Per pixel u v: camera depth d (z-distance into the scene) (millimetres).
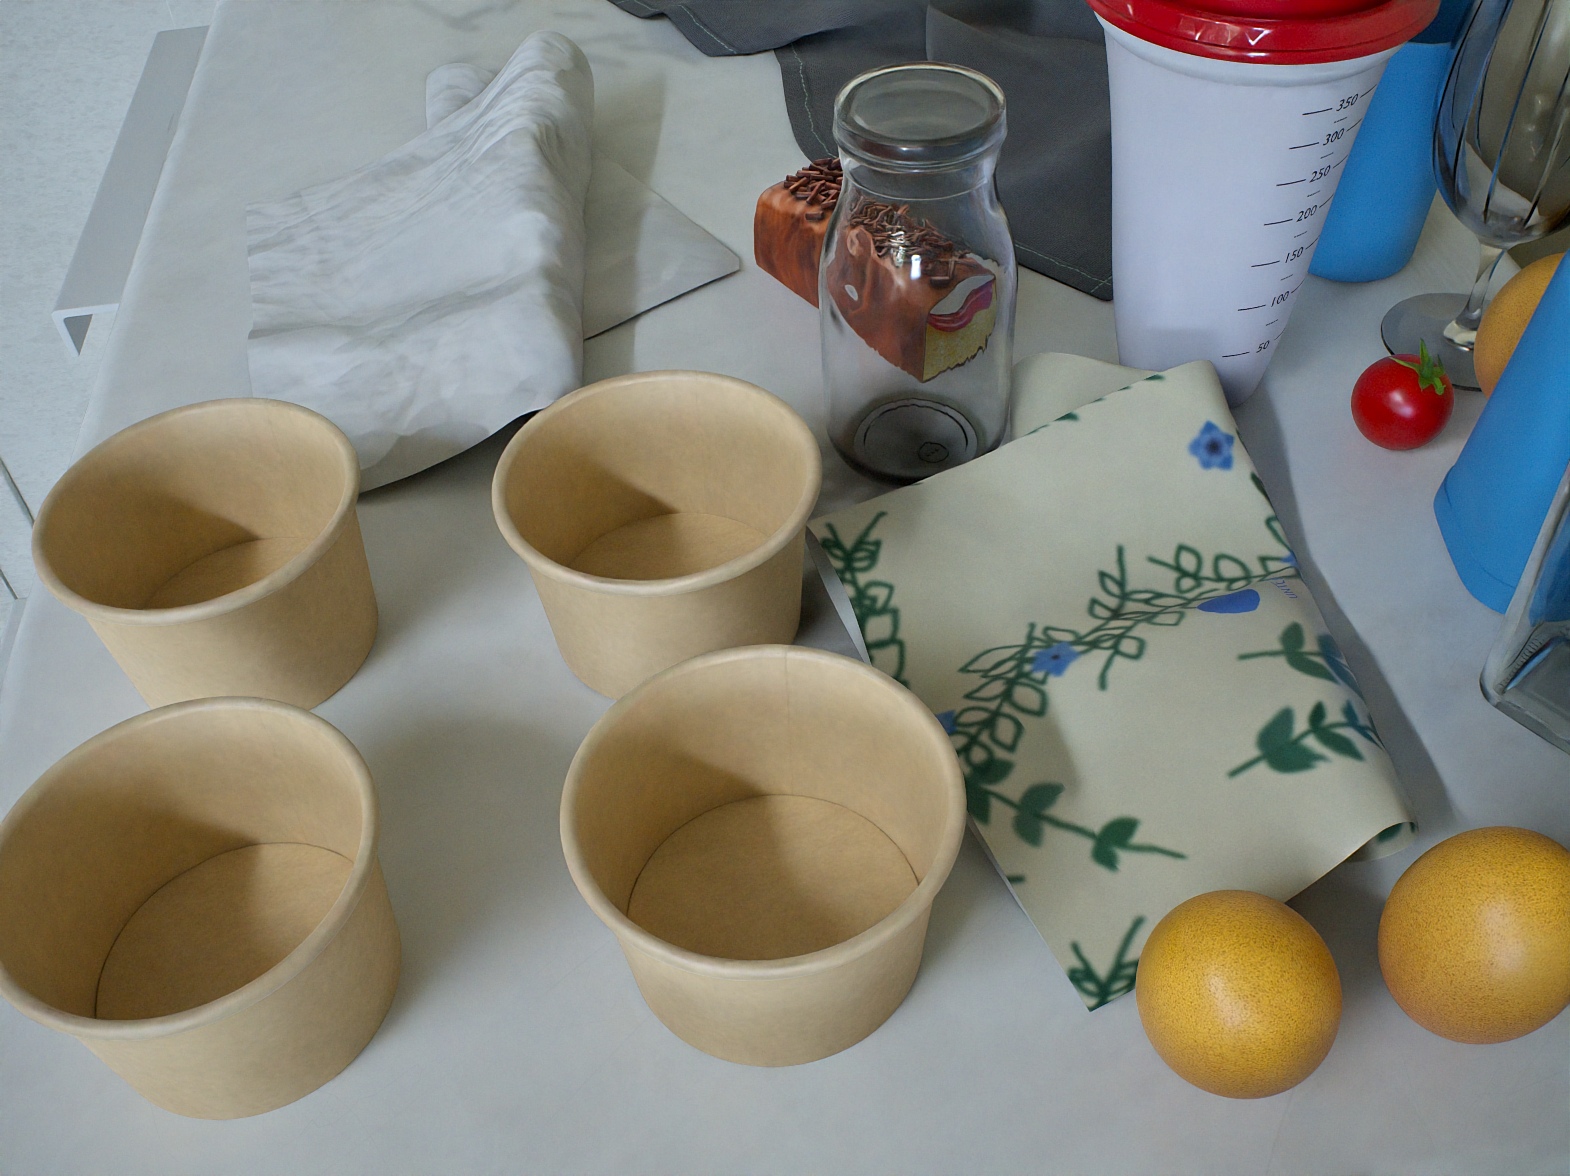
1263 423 499
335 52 722
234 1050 320
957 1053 349
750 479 452
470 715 427
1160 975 312
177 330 566
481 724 425
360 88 694
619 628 398
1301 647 397
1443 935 317
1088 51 647
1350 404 504
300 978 318
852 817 388
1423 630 433
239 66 717
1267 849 363
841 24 681
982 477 456
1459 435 491
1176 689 392
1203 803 373
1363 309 541
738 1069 349
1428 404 464
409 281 554
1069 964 360
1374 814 354
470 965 371
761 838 385
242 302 577
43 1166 339
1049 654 410
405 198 597
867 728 366
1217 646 398
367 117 674
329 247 590
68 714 434
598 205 604
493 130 575
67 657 450
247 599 385
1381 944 338
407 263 559
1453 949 315
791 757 385
